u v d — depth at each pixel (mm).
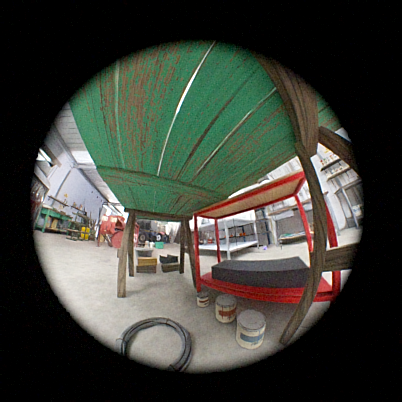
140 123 141
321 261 68
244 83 65
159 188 407
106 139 143
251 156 259
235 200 481
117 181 307
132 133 159
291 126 115
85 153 1478
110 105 72
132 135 165
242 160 283
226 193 532
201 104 121
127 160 241
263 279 285
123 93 62
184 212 868
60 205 1149
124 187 391
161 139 200
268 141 188
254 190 403
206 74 59
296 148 141
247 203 578
